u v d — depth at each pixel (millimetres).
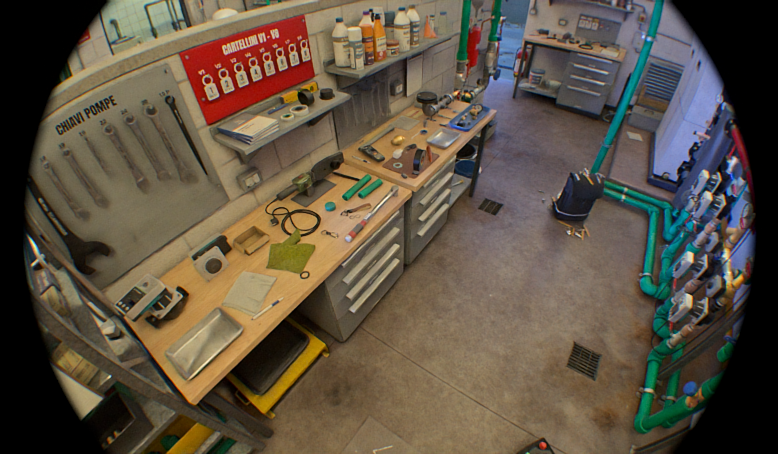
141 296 1034
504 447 1557
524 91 4846
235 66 1196
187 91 1117
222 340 1120
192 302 1240
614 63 3566
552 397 1727
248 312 1206
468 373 1855
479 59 3202
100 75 846
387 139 2116
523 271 2378
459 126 2150
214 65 1146
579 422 1615
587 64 3766
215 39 1108
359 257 1612
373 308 2190
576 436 1564
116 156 992
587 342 1954
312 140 1775
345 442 1605
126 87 928
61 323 560
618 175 3064
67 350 681
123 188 1055
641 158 3292
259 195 1628
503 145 3675
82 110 840
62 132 811
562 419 1635
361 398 1771
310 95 1396
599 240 2576
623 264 2385
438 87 2730
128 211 1102
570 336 1992
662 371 1711
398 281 2345
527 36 4048
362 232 1500
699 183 1859
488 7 2869
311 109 1411
